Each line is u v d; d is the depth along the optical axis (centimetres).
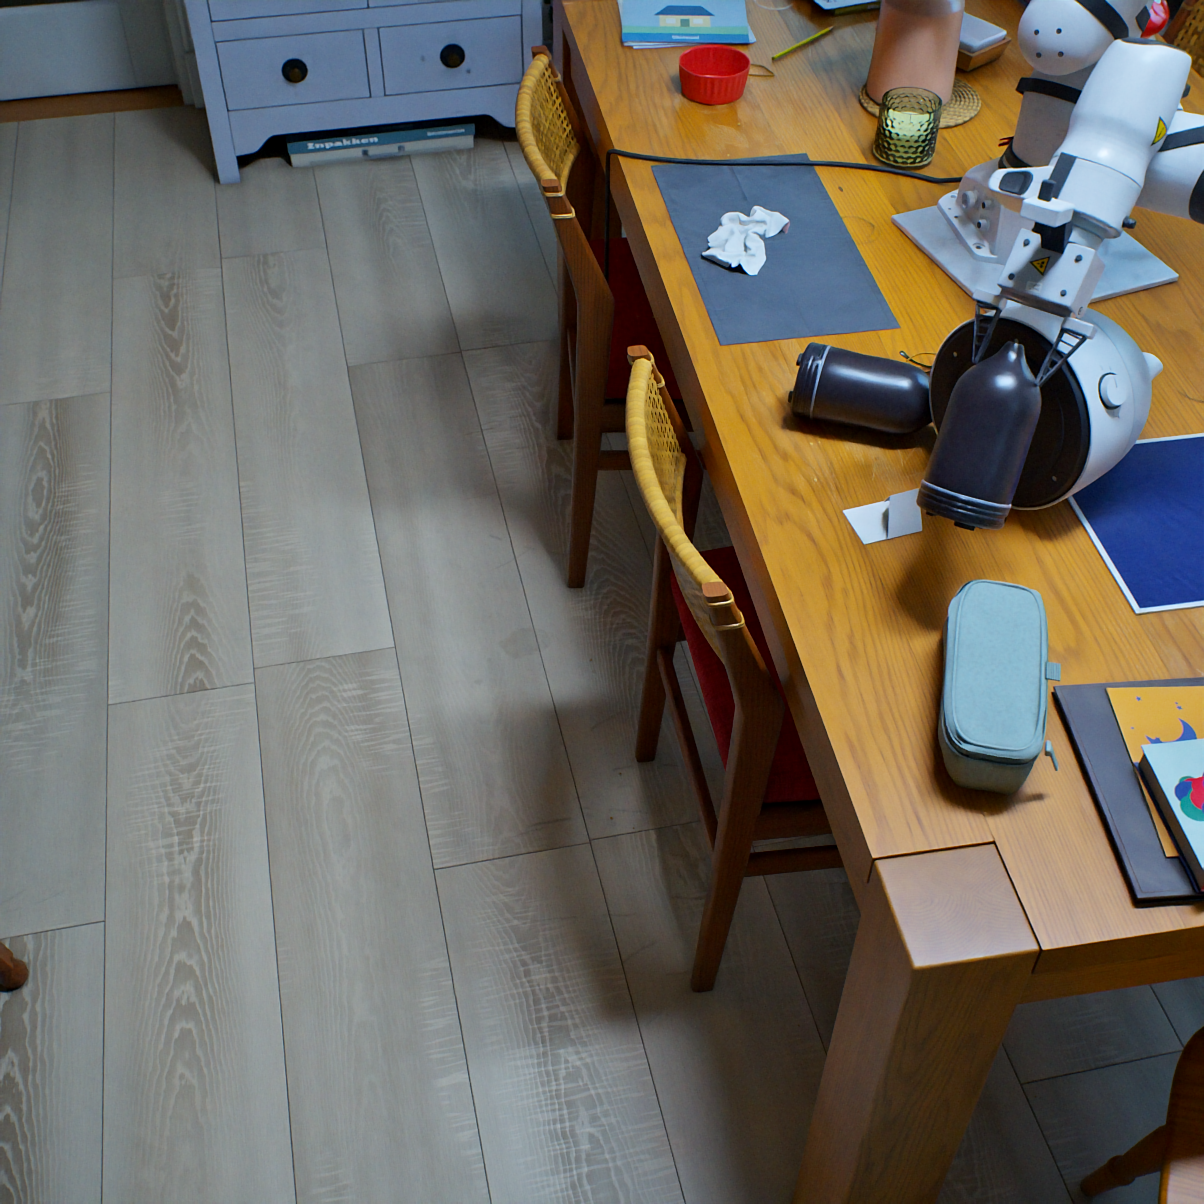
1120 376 153.4
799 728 160.8
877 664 150.8
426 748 240.0
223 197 358.7
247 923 217.1
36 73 387.8
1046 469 158.9
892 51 225.3
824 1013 207.3
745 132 227.5
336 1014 206.9
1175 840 133.7
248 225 349.9
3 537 274.5
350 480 286.1
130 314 324.4
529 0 346.7
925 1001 130.9
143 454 291.3
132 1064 201.5
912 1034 135.1
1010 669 140.4
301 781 235.3
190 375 309.2
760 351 188.1
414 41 347.9
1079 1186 190.3
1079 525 165.5
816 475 171.3
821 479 170.8
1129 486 169.7
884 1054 138.1
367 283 333.1
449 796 233.3
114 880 222.2
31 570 268.4
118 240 345.1
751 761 172.7
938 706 146.9
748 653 158.9
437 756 238.9
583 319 224.5
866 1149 151.9
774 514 166.6
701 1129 195.4
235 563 269.9
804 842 227.5
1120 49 138.0
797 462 172.9
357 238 346.1
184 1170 191.3
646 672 223.3
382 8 340.8
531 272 336.5
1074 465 155.8
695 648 195.4
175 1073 200.7
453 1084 199.7
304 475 287.1
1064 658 151.5
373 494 283.3
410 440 294.6
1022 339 155.2
